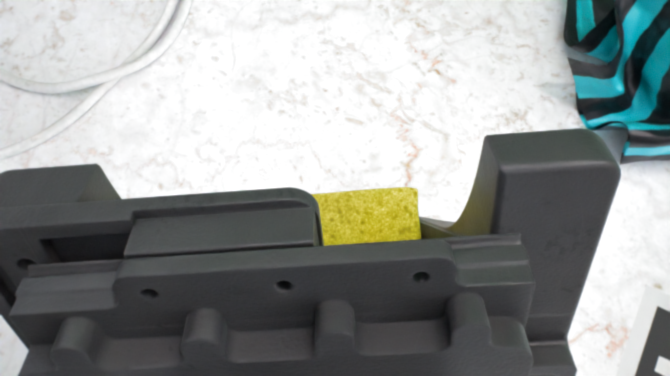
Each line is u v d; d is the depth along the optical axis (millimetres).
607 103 354
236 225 90
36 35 403
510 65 385
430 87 380
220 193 94
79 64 393
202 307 88
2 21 408
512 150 98
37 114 380
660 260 335
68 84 374
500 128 368
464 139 366
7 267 98
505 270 87
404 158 362
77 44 399
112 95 384
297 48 394
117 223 92
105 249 99
